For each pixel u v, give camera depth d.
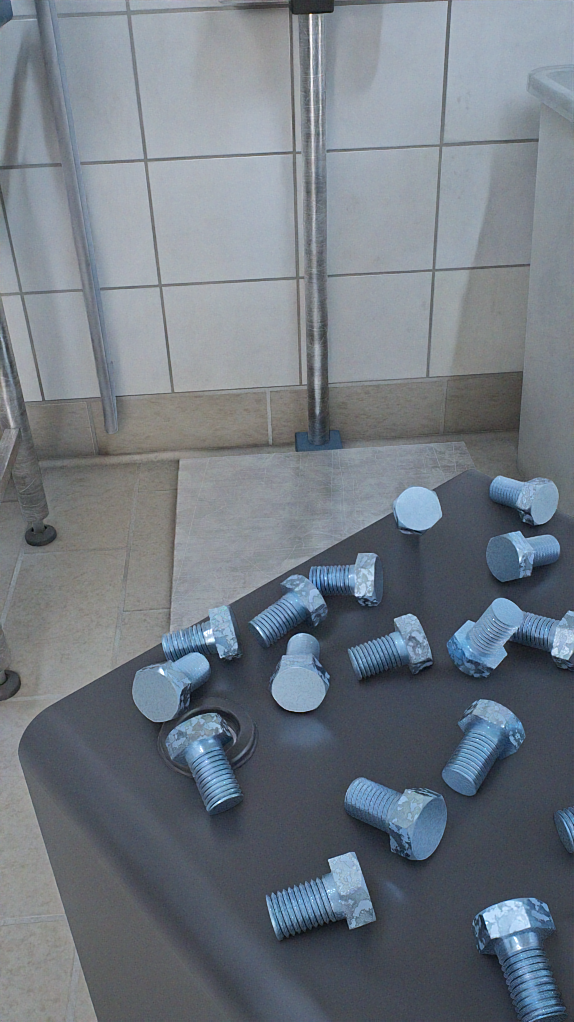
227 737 0.458
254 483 1.281
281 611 0.537
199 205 1.271
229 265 1.322
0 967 0.802
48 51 1.073
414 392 1.460
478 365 1.440
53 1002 0.775
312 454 1.339
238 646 0.518
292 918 0.383
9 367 1.160
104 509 1.381
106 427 1.362
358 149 1.244
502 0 1.153
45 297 1.331
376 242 1.318
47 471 1.476
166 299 1.345
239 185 1.260
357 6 1.146
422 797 0.411
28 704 1.058
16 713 1.047
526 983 0.355
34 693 1.072
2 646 1.035
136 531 1.332
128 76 1.173
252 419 1.468
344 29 1.159
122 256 1.305
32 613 1.190
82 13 1.131
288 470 1.306
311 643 0.518
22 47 1.147
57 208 1.261
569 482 1.182
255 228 1.295
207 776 0.441
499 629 0.494
